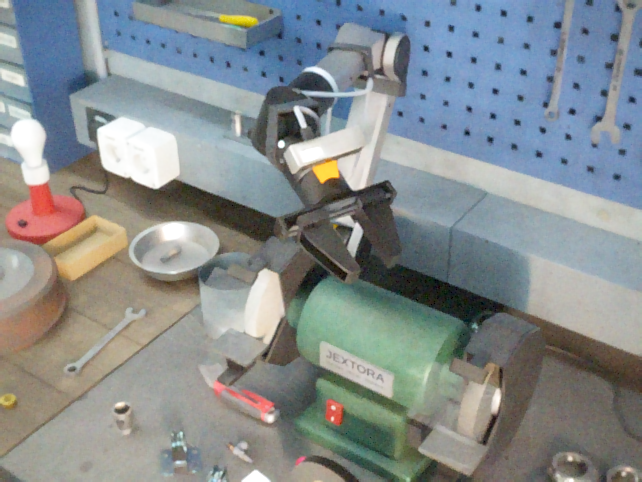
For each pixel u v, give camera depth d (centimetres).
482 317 139.0
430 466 115.3
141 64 169.9
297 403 125.1
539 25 117.2
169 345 135.5
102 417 123.0
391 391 106.5
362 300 110.0
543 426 121.0
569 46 116.1
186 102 164.2
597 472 114.2
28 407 124.7
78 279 149.5
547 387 127.2
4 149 186.6
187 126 156.1
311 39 140.5
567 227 128.7
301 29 140.7
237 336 115.5
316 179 100.9
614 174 123.3
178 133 154.4
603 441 118.6
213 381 126.9
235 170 150.3
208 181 155.8
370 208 101.8
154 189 173.7
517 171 129.9
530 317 140.3
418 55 130.3
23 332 134.1
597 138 116.8
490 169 135.0
